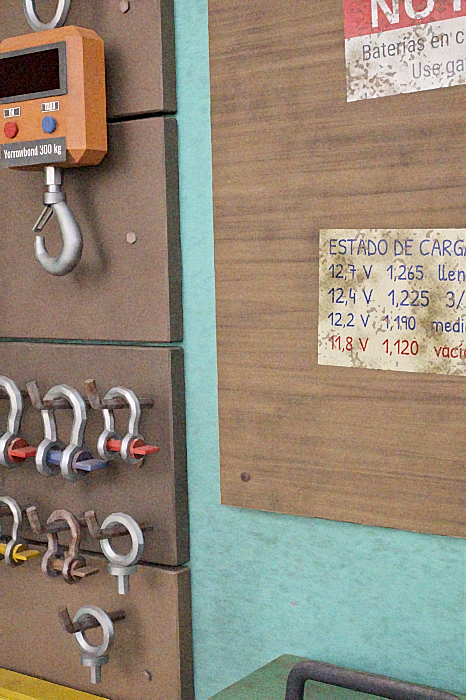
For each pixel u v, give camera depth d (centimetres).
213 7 93.2
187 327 100.3
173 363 99.1
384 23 83.8
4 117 98.9
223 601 100.4
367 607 91.3
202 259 98.6
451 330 82.6
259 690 83.3
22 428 110.8
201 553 101.5
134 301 100.5
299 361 91.0
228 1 92.2
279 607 96.7
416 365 84.6
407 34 82.7
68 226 98.1
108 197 101.4
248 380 94.2
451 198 81.8
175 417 99.6
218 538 100.1
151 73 97.1
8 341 113.4
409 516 86.1
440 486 84.2
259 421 93.9
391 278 85.2
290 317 91.1
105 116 97.0
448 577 86.7
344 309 88.0
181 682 101.4
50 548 103.2
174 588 100.5
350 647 92.7
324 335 89.3
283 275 91.2
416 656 89.0
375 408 87.1
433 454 84.4
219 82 93.4
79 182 103.4
